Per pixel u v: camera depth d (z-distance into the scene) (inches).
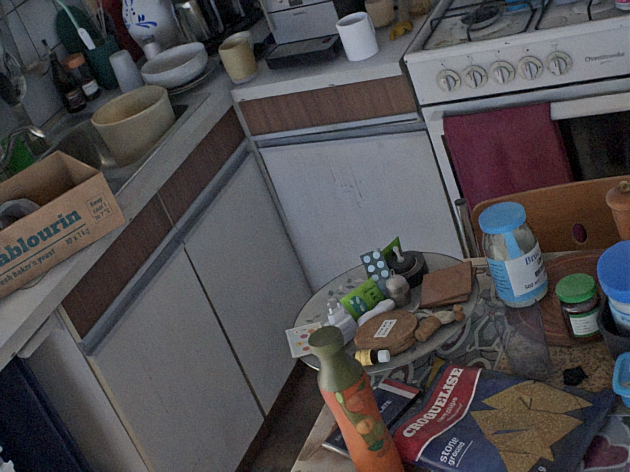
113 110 109.40
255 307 110.19
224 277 105.53
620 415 55.56
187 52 116.04
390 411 61.68
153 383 94.11
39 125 116.66
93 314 87.82
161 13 122.56
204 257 102.73
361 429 54.34
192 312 100.23
